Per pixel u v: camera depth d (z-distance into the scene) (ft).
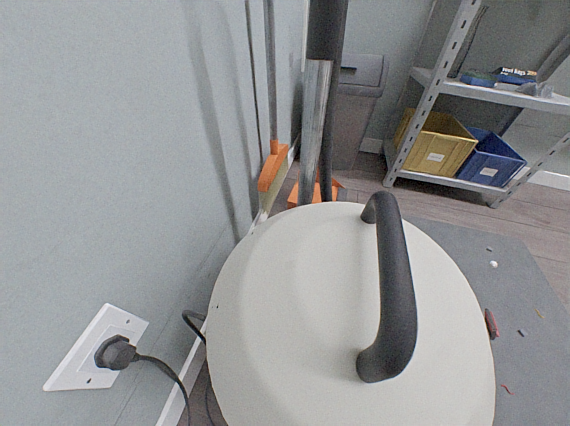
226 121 1.156
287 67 2.086
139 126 0.624
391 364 0.261
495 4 1.771
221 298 0.601
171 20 0.623
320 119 0.831
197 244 1.129
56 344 0.472
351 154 2.916
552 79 2.023
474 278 1.816
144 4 0.515
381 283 0.325
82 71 0.423
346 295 0.434
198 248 1.147
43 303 0.434
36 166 0.381
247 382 0.415
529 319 1.505
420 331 0.377
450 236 2.193
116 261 0.640
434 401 0.324
